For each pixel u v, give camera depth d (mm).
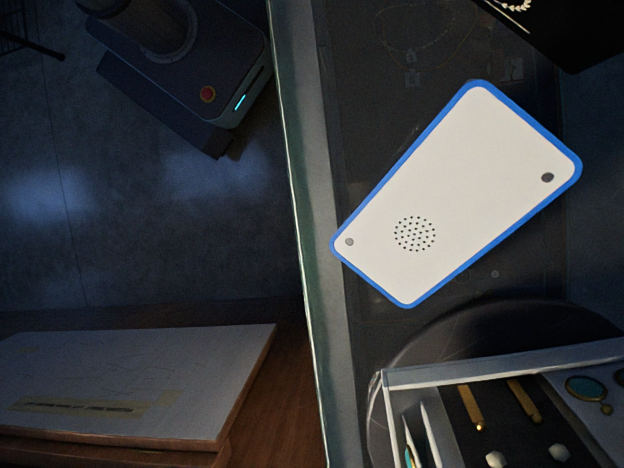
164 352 716
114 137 1222
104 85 1197
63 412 525
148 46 821
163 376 616
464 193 160
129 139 1214
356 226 191
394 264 192
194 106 914
